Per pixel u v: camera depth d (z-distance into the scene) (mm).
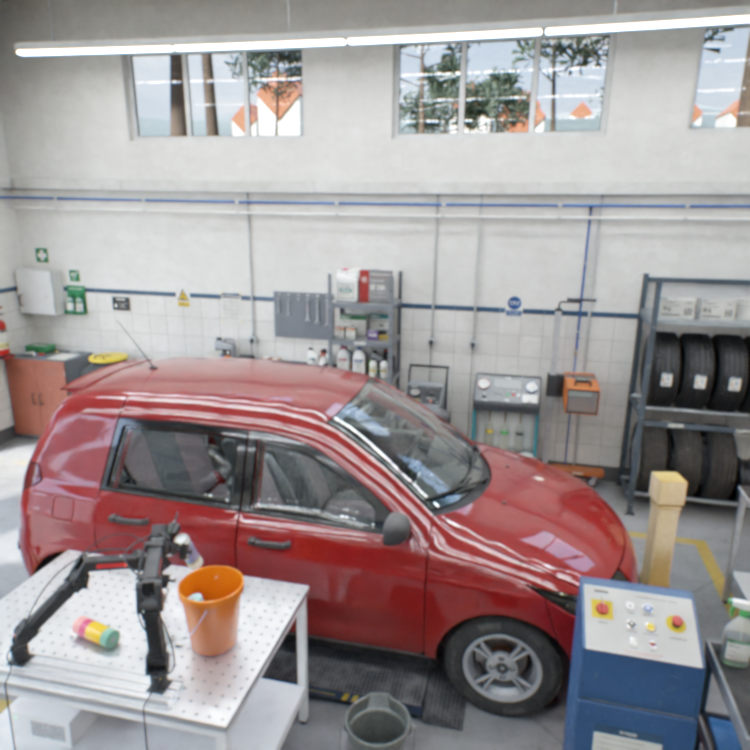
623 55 5168
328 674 3457
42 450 3719
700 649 2404
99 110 6311
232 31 5822
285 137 6037
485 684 3301
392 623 3331
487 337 6007
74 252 6788
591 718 2501
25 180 6631
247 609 2921
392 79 5623
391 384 5908
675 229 5405
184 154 6227
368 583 3274
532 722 3299
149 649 2341
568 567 3212
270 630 2782
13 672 2488
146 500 3537
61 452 3687
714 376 5588
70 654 2638
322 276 6225
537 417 5500
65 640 2719
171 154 6258
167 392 3719
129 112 6299
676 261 5467
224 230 6336
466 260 5867
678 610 2519
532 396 5474
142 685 2417
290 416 3467
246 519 3406
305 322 6371
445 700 3358
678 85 5136
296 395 3689
